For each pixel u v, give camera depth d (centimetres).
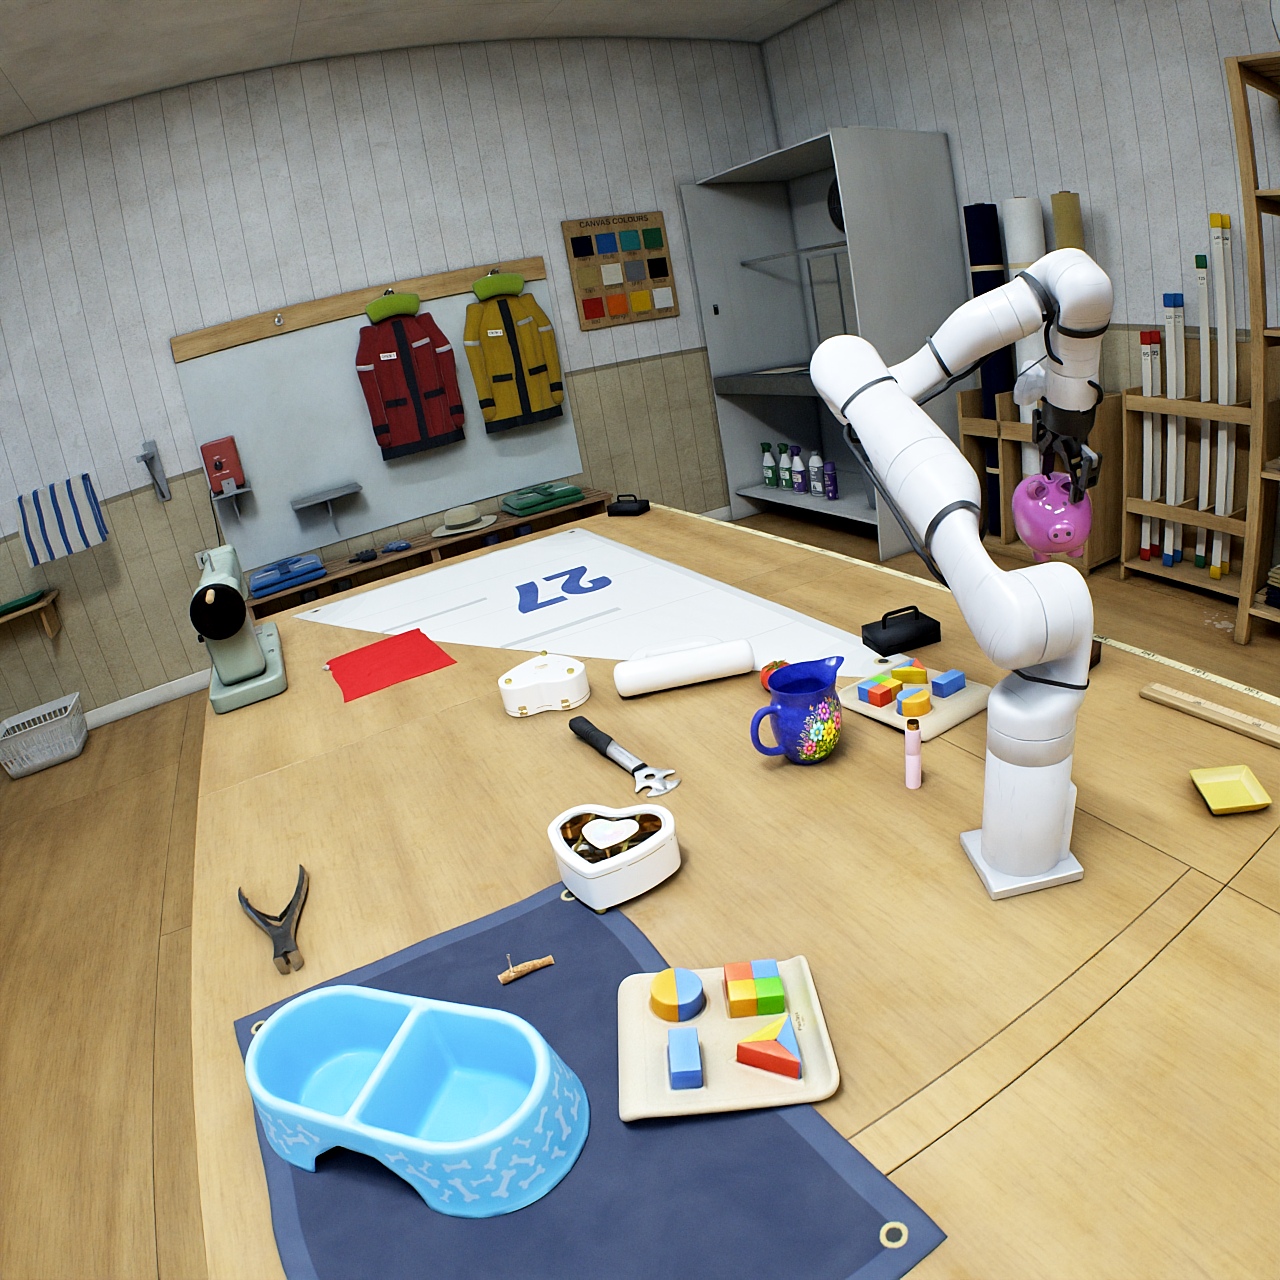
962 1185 50.7
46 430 299.0
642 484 446.5
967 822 91.6
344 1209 56.1
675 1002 69.2
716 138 400.0
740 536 218.9
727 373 445.6
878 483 88.0
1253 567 221.8
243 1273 49.9
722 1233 51.2
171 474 333.4
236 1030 77.1
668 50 370.5
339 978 83.8
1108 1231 43.4
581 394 414.6
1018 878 78.8
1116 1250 41.9
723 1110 60.4
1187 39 197.0
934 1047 63.7
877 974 73.2
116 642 342.0
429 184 344.7
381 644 185.6
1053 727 71.1
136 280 298.3
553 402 397.1
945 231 330.2
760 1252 49.2
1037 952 70.7
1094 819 86.5
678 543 222.4
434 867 102.0
